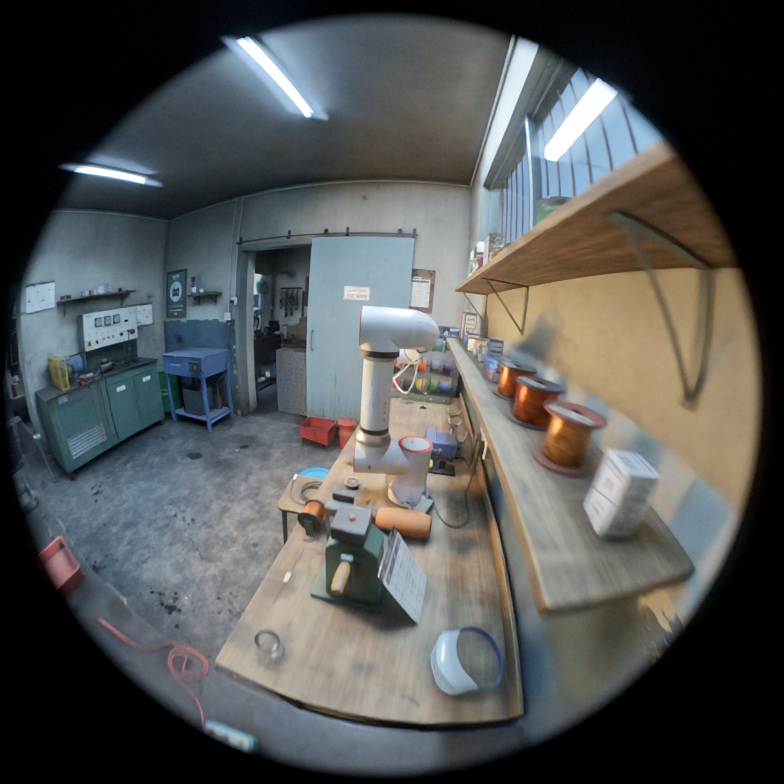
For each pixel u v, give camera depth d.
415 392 2.203
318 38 0.443
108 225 1.696
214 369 2.764
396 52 0.573
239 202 2.493
